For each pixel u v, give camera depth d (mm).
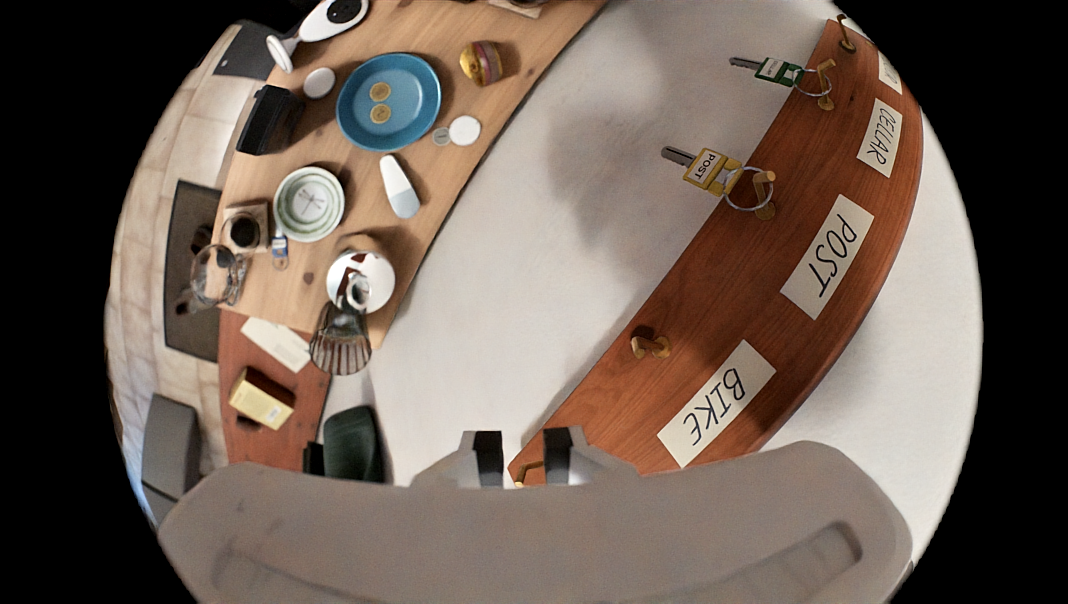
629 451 169
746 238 146
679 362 161
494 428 283
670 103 220
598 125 278
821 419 115
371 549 54
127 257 456
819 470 68
